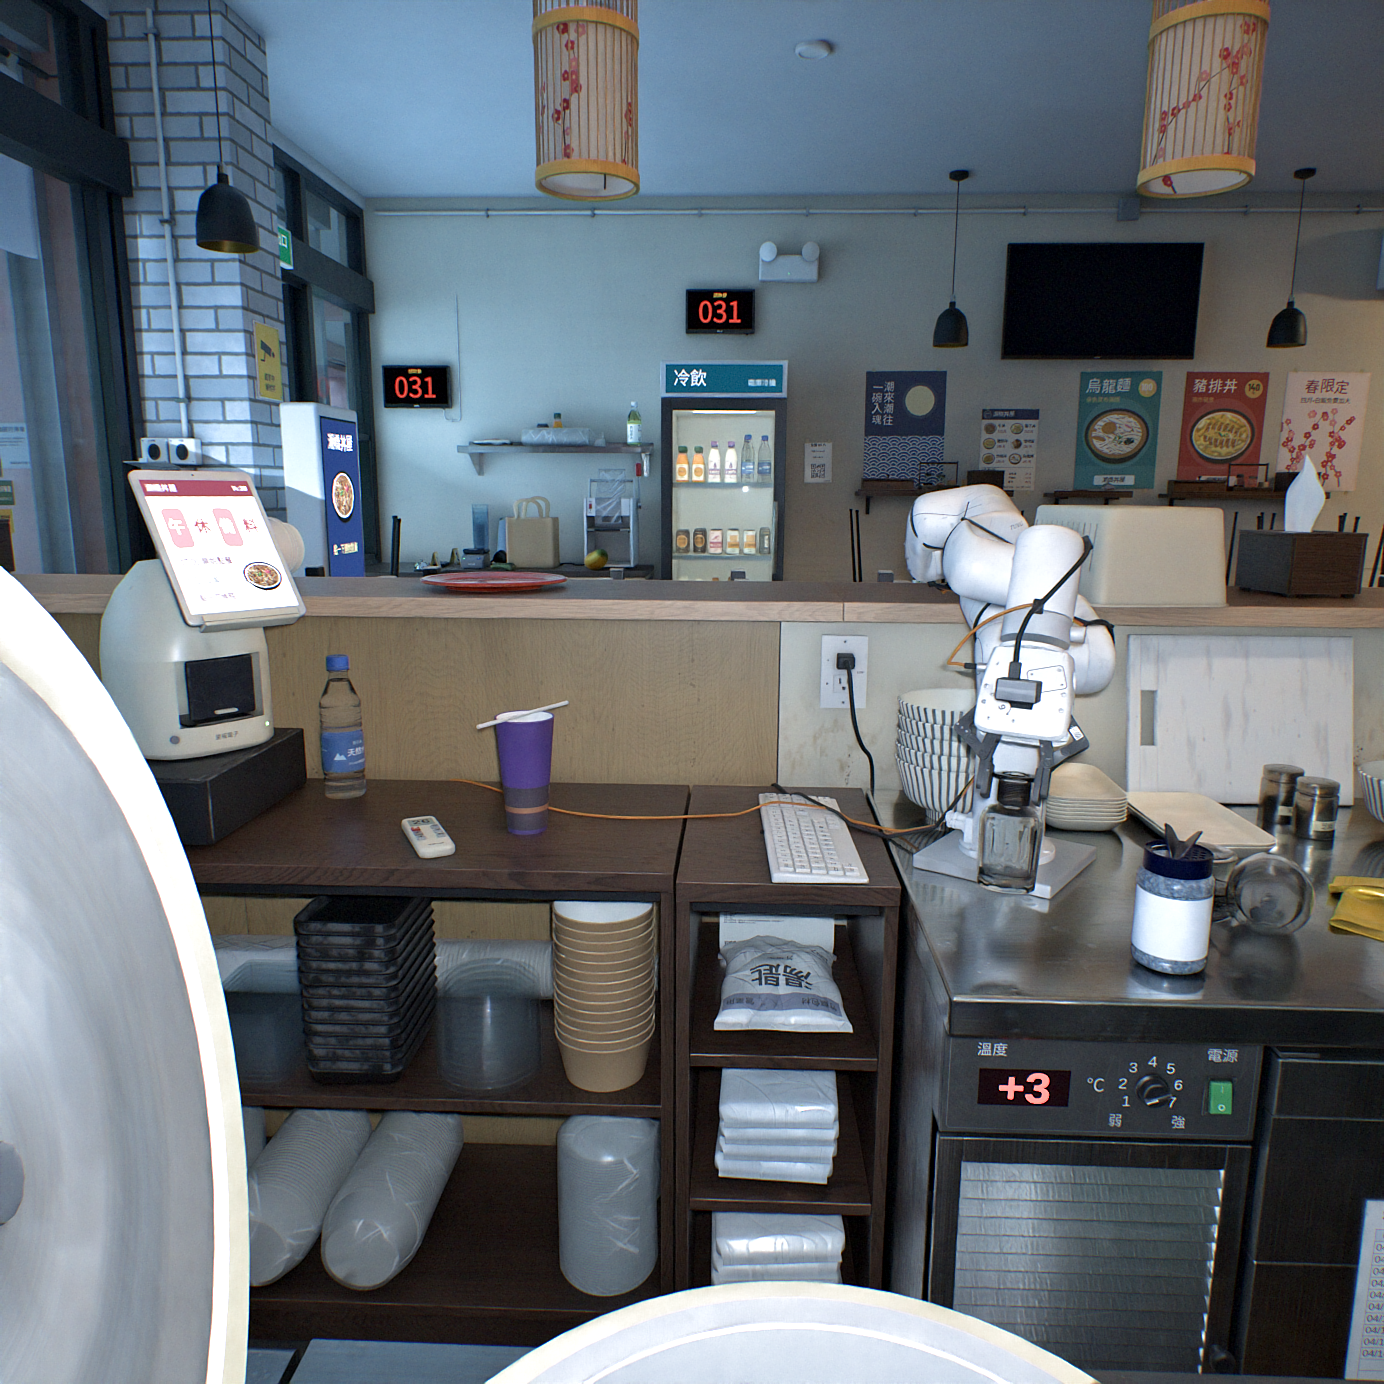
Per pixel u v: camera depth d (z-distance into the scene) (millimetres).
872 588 1938
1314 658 1691
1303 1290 1105
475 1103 1485
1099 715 1744
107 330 3260
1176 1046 1079
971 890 1322
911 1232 1274
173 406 3445
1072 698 1137
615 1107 1478
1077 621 1337
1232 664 1696
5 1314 197
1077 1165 1110
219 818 1473
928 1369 338
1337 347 5338
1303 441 5431
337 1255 1554
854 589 1916
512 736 1485
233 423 3448
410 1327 1597
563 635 1755
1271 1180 1082
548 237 5391
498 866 1395
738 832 1541
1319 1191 1082
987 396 5454
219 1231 287
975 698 1672
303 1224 1593
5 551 2077
